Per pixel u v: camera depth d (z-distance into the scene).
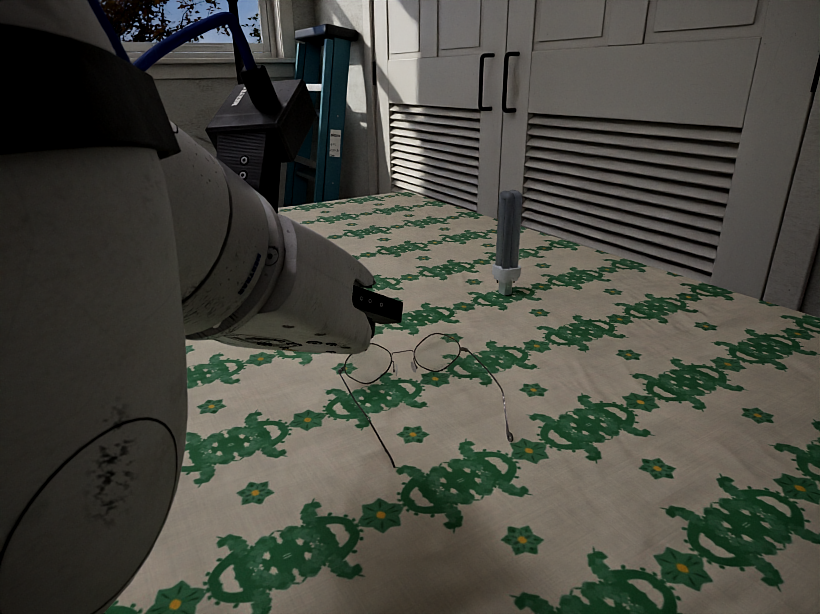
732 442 0.482
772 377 0.582
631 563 0.365
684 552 0.373
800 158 0.992
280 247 0.240
